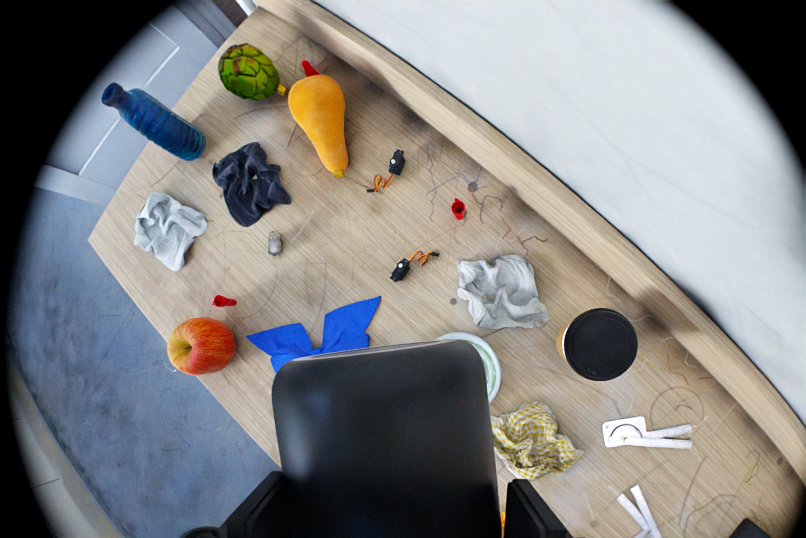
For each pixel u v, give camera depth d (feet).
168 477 4.978
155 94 4.188
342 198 1.500
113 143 4.266
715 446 1.296
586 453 1.377
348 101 1.484
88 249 5.123
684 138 0.626
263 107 1.547
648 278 1.113
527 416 1.385
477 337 1.353
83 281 5.155
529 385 1.404
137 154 4.694
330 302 1.521
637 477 1.348
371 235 1.485
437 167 1.434
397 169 1.407
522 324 1.370
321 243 1.520
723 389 1.287
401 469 0.348
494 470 0.437
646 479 1.343
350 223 1.497
